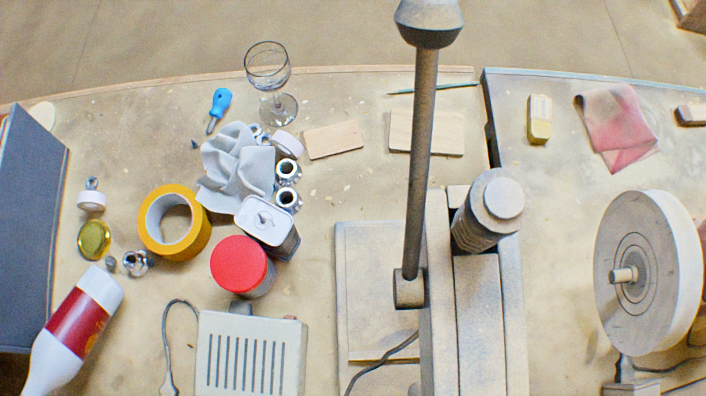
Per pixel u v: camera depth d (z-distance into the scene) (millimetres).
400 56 1814
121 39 1847
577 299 671
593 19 1935
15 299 534
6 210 530
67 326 536
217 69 1786
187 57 1807
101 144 741
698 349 628
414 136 257
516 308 310
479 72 1800
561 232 705
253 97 771
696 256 387
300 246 692
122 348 632
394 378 607
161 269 675
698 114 763
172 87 778
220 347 556
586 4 1966
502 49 1843
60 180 696
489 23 1887
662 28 1958
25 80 1790
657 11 1999
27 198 589
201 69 1787
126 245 685
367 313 632
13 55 1847
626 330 488
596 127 759
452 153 734
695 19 1861
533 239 701
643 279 460
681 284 381
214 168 725
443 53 1825
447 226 328
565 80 798
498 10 1915
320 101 770
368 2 1906
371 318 630
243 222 595
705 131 780
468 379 294
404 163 737
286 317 605
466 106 773
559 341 650
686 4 1883
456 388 292
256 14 1879
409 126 747
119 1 1929
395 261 656
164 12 1894
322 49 1819
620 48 1885
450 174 733
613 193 729
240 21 1867
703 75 1873
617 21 1943
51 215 662
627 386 543
